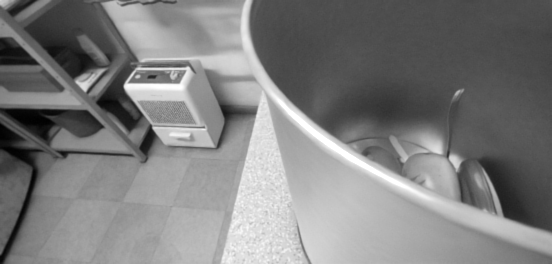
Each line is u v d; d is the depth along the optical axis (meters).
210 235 1.273
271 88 0.097
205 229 1.294
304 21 0.226
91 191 1.501
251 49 0.114
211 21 1.257
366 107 0.374
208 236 1.271
